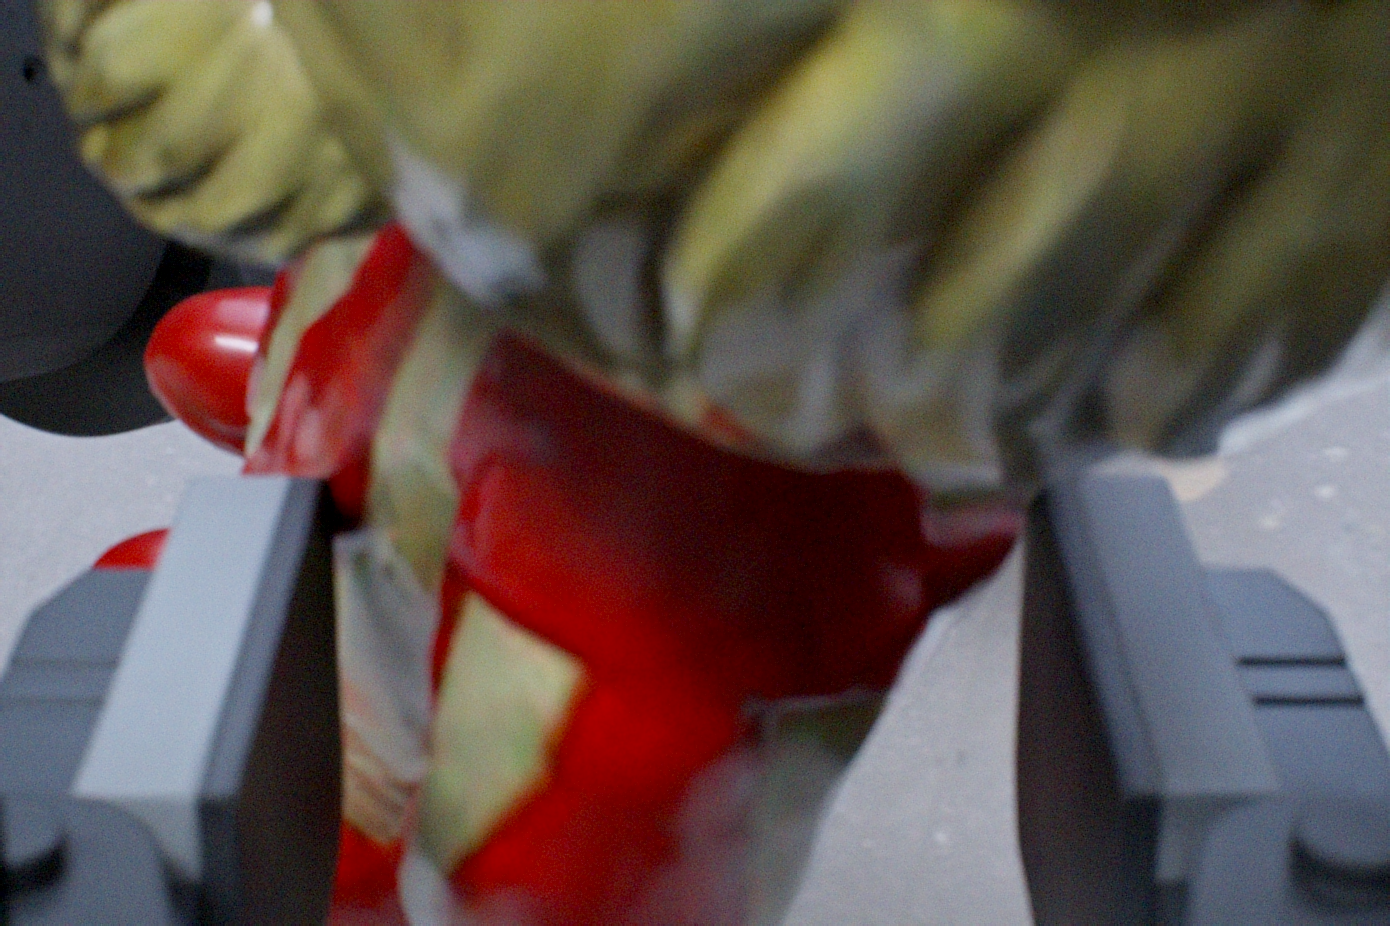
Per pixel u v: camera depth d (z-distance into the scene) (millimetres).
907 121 83
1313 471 450
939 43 81
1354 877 117
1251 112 82
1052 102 82
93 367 330
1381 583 440
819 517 131
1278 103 82
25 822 120
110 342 328
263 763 135
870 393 97
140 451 538
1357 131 83
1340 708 143
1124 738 131
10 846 118
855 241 87
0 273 294
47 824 120
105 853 121
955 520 135
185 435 535
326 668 160
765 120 85
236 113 105
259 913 134
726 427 103
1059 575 148
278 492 156
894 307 91
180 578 146
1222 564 450
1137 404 96
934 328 90
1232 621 151
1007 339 89
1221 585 155
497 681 136
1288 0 79
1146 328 91
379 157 100
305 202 106
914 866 452
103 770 129
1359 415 450
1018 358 92
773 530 131
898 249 87
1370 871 117
